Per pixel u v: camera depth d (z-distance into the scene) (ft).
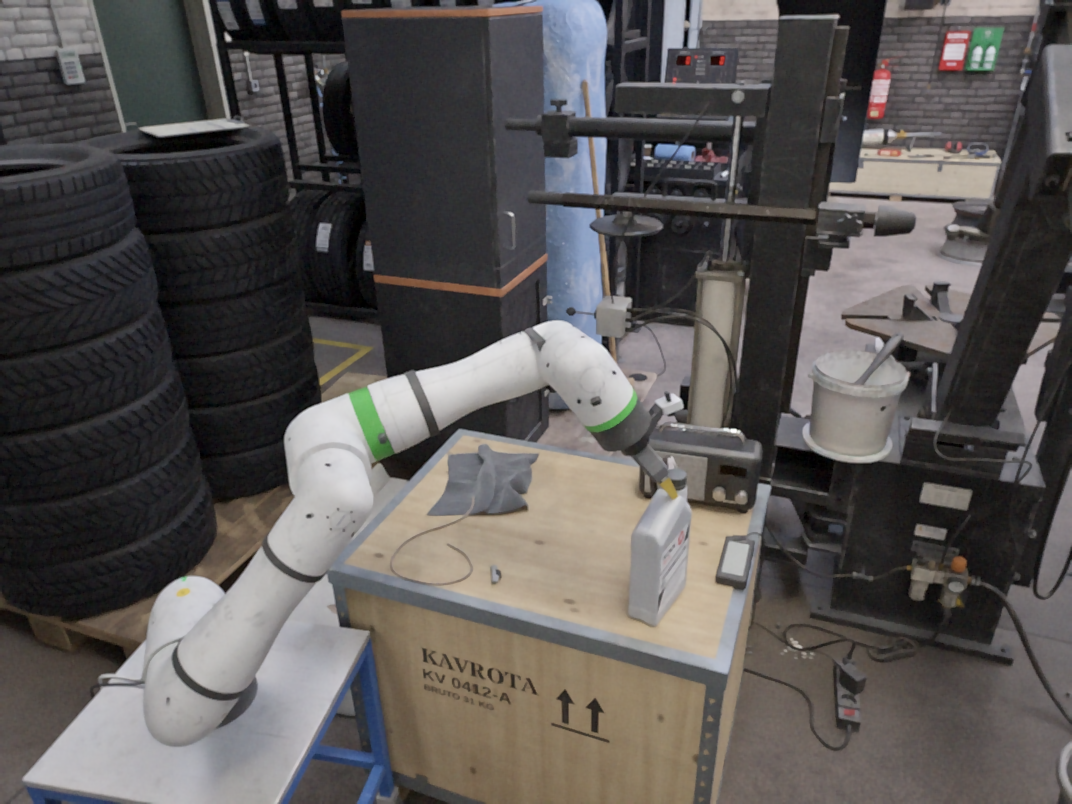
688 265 14.358
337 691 4.863
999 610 7.339
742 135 6.777
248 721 4.671
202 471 9.037
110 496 7.117
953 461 6.868
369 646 5.323
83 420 6.811
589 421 4.187
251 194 7.992
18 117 13.992
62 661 7.696
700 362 7.269
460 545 5.423
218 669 3.805
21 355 6.382
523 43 7.968
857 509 7.403
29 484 6.751
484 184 7.931
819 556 8.868
